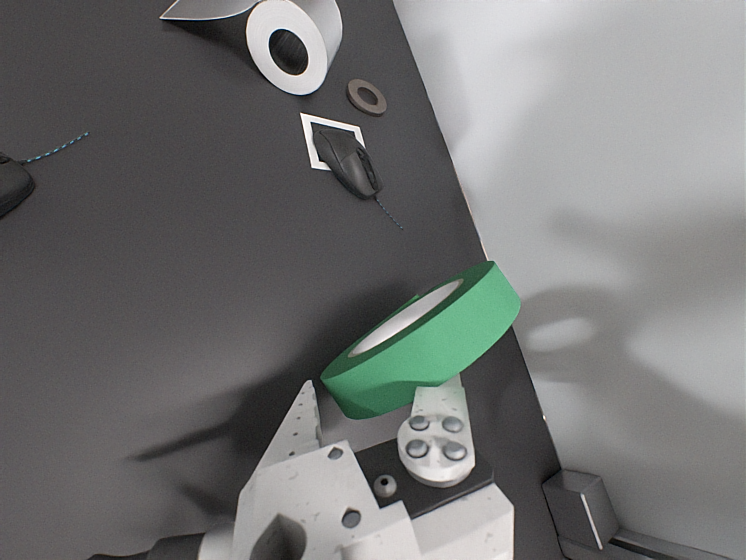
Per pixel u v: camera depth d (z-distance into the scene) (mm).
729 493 183
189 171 206
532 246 288
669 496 208
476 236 340
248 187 223
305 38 236
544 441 276
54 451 130
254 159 235
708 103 181
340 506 68
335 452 85
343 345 214
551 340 277
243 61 266
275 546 67
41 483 124
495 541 64
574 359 260
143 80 213
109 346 152
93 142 183
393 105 356
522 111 288
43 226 156
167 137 207
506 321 125
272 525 67
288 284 211
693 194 190
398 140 335
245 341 184
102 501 131
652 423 215
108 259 165
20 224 152
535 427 276
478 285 125
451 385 122
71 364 142
